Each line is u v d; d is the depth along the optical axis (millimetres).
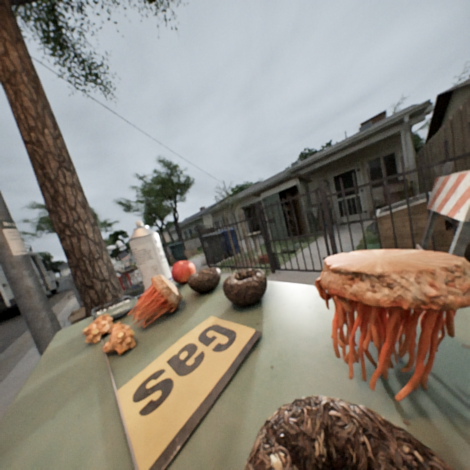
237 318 219
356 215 5795
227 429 101
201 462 89
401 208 1603
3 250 1260
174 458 94
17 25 818
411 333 82
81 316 2866
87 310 851
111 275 906
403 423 83
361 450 54
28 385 197
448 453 71
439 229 1471
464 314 135
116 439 112
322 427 61
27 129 763
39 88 822
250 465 56
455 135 1454
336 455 57
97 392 157
